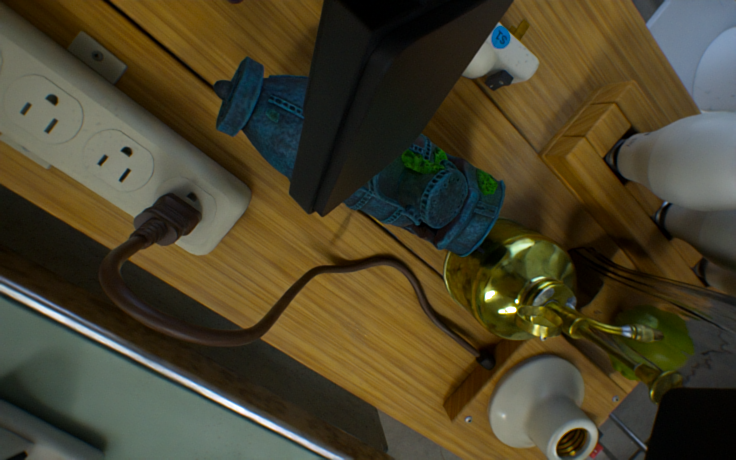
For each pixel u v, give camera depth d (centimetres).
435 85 5.1
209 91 21.8
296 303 26.4
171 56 21.1
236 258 24.7
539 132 27.0
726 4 49.7
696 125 19.4
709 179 18.5
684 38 49.7
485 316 23.7
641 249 28.1
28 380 21.9
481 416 30.0
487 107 25.7
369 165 5.9
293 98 16.3
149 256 23.4
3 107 17.3
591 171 25.1
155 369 23.7
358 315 27.7
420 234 21.8
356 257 26.5
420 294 27.7
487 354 29.7
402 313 28.5
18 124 17.5
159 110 21.5
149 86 21.1
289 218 24.7
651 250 28.0
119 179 19.2
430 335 29.6
